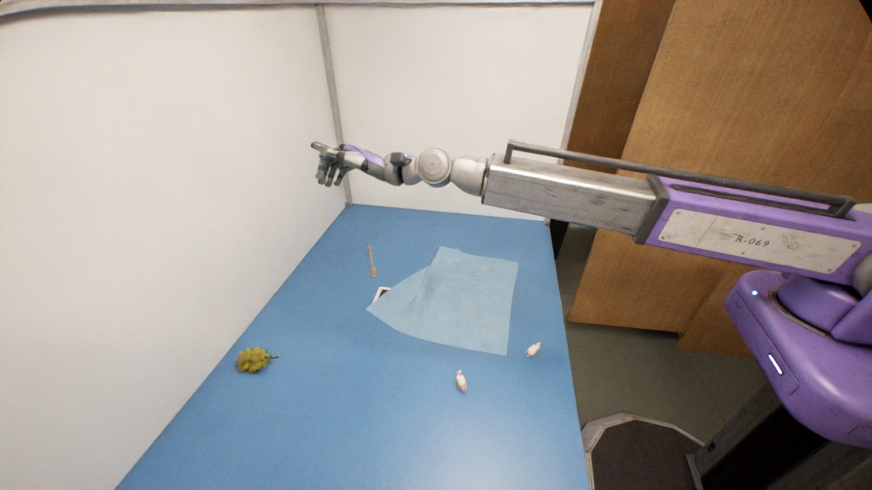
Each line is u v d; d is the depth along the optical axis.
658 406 1.614
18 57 0.434
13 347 0.464
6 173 0.438
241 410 0.740
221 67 0.745
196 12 0.674
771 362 0.613
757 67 1.134
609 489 1.115
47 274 0.491
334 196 1.355
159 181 0.636
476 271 1.115
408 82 1.165
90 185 0.530
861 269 0.532
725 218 0.548
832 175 1.268
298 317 0.957
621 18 2.034
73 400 0.542
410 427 0.710
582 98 2.292
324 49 1.137
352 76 1.187
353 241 1.257
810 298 0.603
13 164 0.443
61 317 0.513
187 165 0.690
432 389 0.779
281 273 1.057
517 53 1.058
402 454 0.667
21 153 0.450
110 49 0.537
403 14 1.055
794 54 1.102
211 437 0.694
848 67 1.099
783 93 1.166
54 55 0.471
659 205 0.562
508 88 1.118
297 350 0.867
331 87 1.207
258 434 0.699
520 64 1.073
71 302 0.523
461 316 0.958
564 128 1.152
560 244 2.411
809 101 1.169
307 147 1.119
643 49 2.123
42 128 0.468
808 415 0.547
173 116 0.649
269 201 0.958
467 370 0.819
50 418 0.515
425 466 0.650
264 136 0.906
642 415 1.579
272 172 0.957
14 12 0.407
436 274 1.083
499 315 0.960
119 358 0.603
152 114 0.610
